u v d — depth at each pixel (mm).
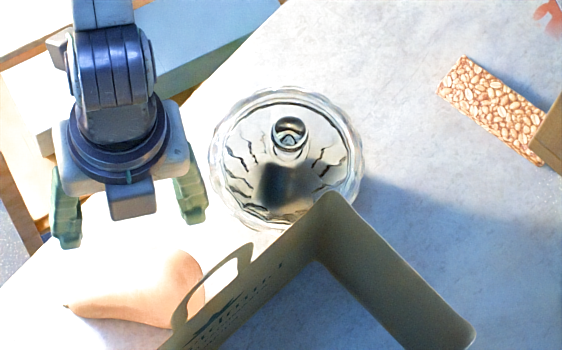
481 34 1368
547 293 1298
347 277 1258
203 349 1221
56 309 1277
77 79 880
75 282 1284
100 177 968
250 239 1302
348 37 1362
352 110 1341
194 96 1339
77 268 1288
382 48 1360
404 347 1277
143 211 996
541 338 1285
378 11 1371
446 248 1306
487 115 1329
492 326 1287
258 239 1302
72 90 891
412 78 1353
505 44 1366
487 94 1335
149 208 994
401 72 1354
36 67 1989
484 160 1332
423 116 1342
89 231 1298
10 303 1277
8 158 2055
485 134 1339
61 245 1090
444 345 1169
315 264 1297
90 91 881
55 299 1279
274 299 1287
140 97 893
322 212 1151
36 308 1276
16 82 1982
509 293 1296
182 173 1007
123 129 939
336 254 1232
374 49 1360
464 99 1333
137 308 1231
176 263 1229
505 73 1358
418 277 1085
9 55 1469
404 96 1347
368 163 1327
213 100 1339
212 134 1329
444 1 1377
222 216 1307
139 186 975
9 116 2074
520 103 1334
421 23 1369
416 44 1363
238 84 1344
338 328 1281
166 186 1313
